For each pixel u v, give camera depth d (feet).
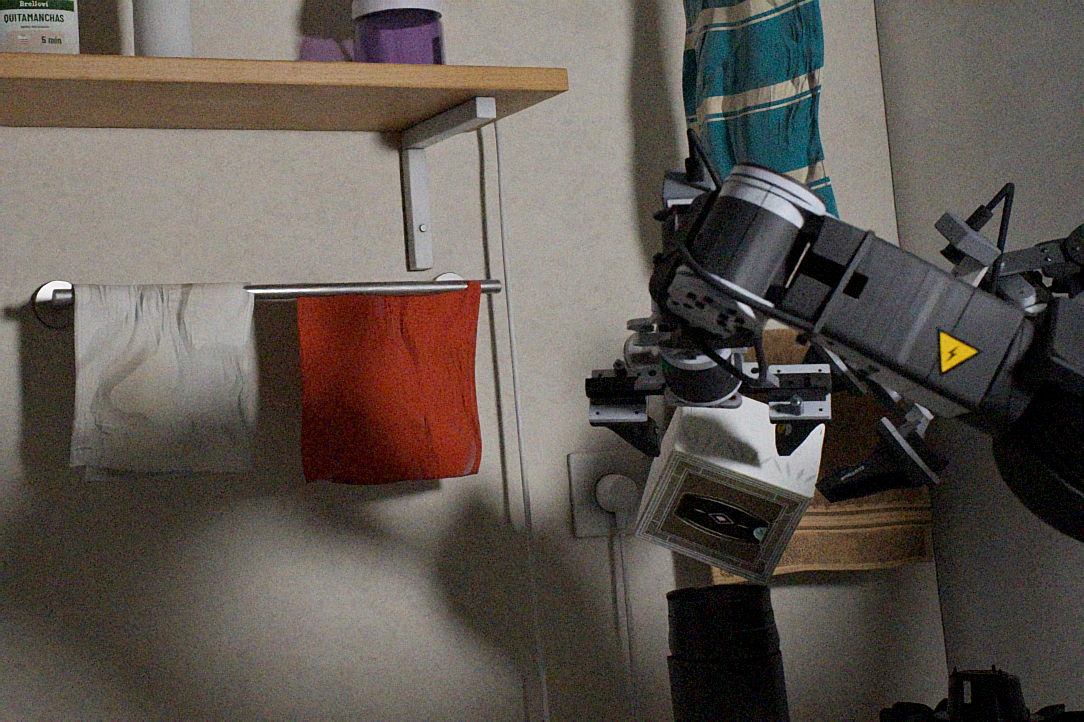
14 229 5.353
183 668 5.352
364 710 5.542
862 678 6.222
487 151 5.983
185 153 5.587
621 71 6.222
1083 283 4.563
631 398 4.437
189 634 5.373
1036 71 5.937
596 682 5.847
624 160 6.175
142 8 5.189
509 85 5.295
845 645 6.217
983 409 3.288
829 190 5.395
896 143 6.554
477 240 5.921
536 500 5.863
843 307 3.279
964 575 6.267
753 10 5.590
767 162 5.509
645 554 5.982
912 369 3.266
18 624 5.193
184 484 5.433
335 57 5.826
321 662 5.513
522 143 6.037
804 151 5.450
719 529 4.750
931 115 6.387
